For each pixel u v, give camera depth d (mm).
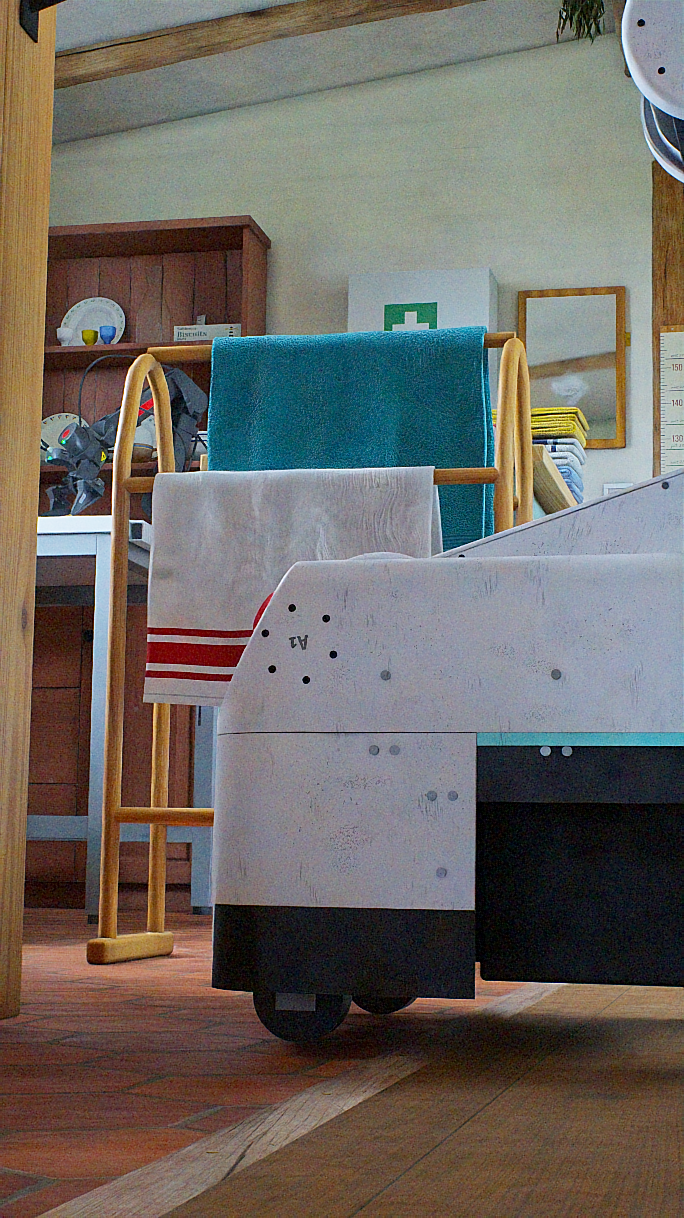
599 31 4502
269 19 5138
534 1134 1063
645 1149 1015
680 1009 1977
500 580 1467
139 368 2784
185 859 5045
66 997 2005
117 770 2663
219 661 2652
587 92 5525
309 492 2645
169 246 5647
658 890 1539
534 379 5431
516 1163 961
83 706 5154
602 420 5374
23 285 1671
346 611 1492
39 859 5127
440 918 1445
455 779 1453
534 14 5360
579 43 5548
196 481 2685
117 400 5688
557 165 5517
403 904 1449
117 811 2653
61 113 5650
